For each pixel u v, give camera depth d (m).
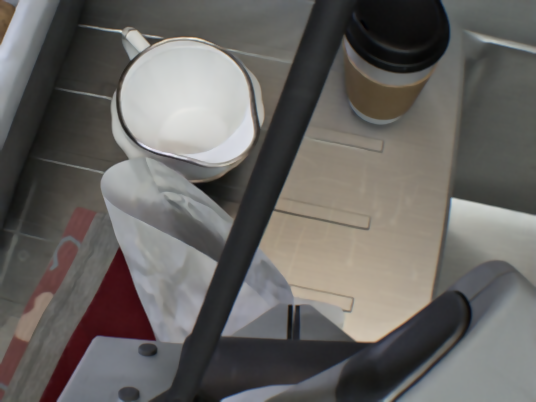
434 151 0.452
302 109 0.106
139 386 0.201
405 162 0.454
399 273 0.425
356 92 0.434
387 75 0.388
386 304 0.419
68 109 0.518
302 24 0.511
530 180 0.640
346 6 0.096
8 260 0.480
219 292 0.129
